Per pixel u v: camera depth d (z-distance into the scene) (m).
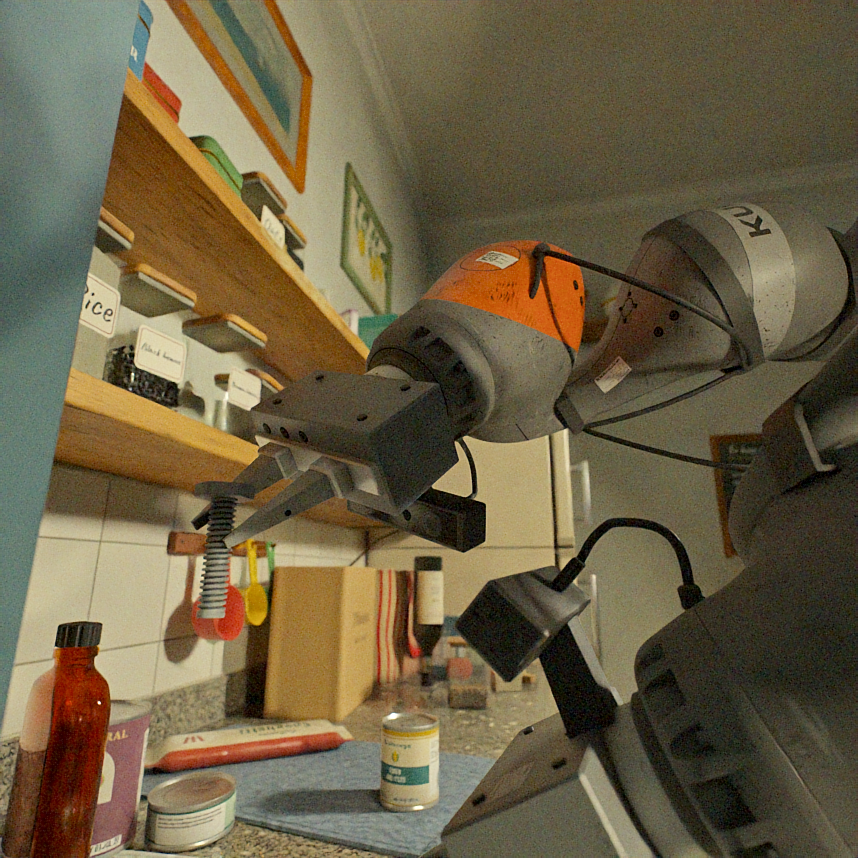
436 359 0.361
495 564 1.728
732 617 0.208
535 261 0.419
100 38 0.217
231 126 1.179
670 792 0.202
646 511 2.528
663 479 2.547
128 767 0.522
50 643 0.690
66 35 0.202
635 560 2.485
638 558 2.484
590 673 0.237
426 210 3.015
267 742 0.758
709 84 2.256
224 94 1.159
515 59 2.151
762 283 0.404
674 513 2.498
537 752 0.244
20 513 0.174
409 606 1.390
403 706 1.089
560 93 2.302
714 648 0.203
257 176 0.925
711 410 2.577
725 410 2.563
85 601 0.744
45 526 0.692
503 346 0.385
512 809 0.195
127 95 0.555
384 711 1.049
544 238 3.008
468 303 0.388
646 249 0.459
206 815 0.531
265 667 1.154
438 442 0.331
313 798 0.630
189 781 0.589
